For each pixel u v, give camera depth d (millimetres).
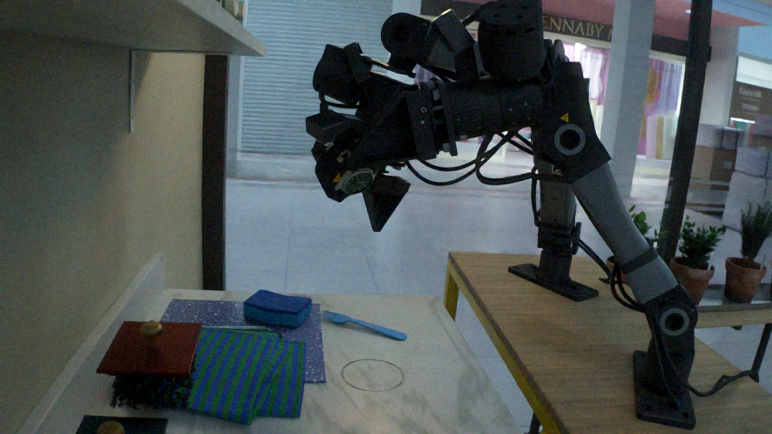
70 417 512
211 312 876
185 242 1231
